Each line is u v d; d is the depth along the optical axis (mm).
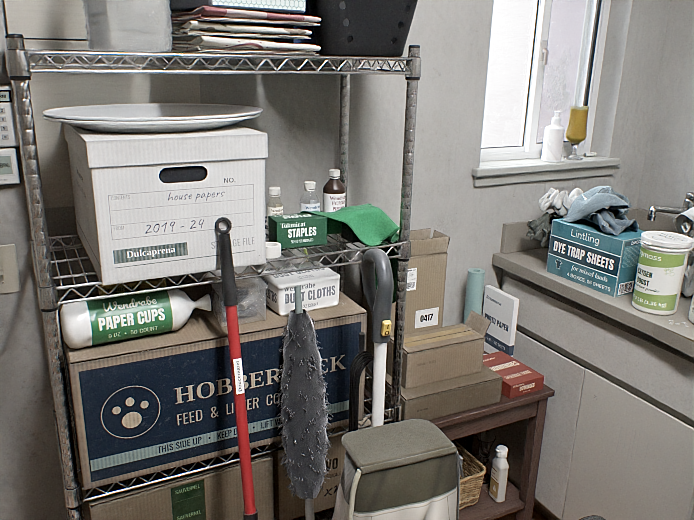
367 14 1346
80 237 1454
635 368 1725
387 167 1876
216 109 1441
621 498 1823
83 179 1243
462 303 2158
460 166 1992
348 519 1187
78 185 1348
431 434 1261
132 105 1423
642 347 1697
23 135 1090
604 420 1844
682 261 1623
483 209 2083
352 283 1937
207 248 1265
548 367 2022
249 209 1282
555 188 2198
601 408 1849
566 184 2216
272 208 1537
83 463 1290
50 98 1419
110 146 1123
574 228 1866
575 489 1981
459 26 1849
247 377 1399
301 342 1378
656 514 1722
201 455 1404
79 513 1335
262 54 1249
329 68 1669
